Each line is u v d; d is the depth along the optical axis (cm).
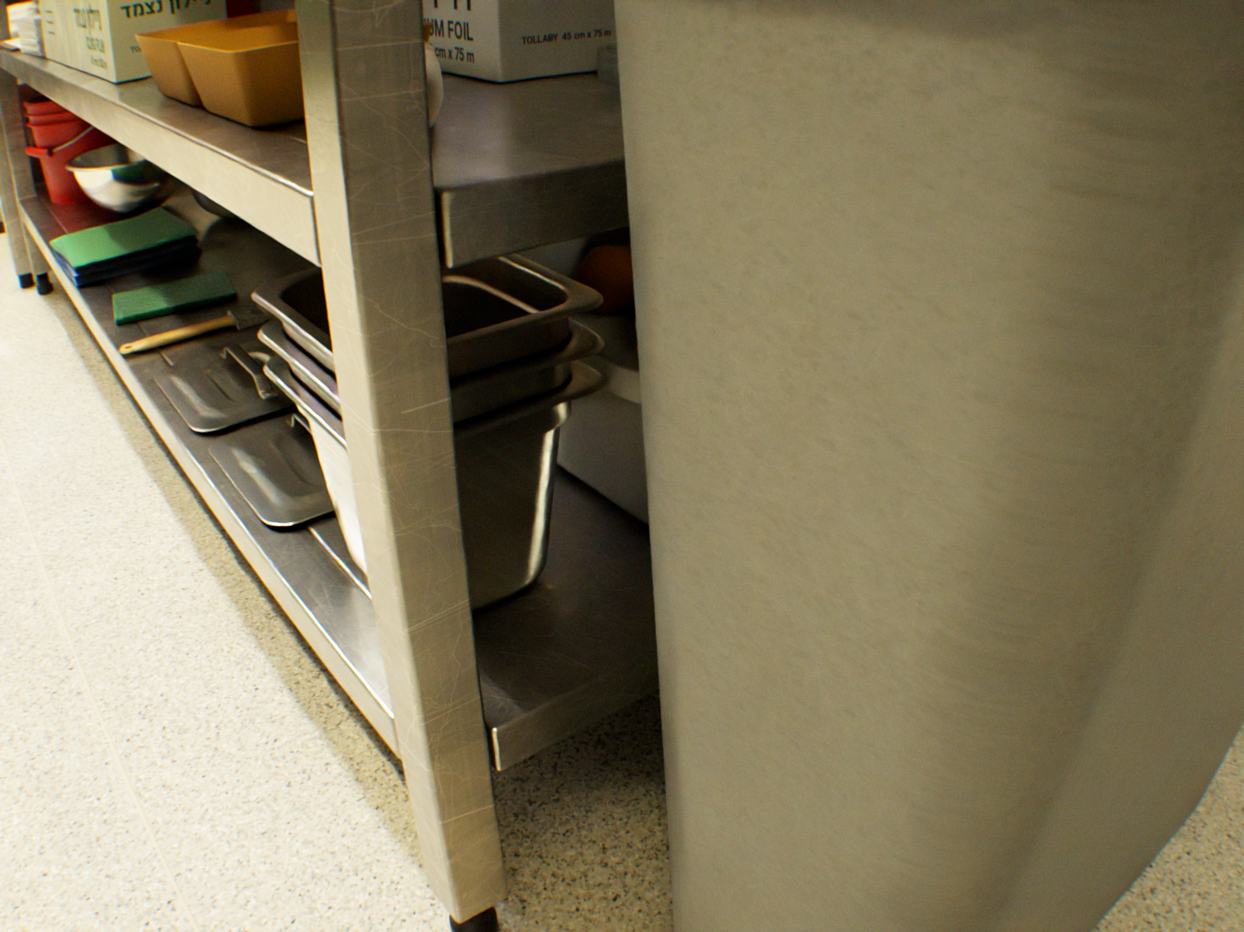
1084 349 24.2
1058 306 24.0
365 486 47.2
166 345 105.0
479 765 56.8
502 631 64.0
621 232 116.9
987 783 33.1
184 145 56.8
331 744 82.1
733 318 33.7
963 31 22.7
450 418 46.2
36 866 68.6
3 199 175.2
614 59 70.2
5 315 172.7
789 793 41.2
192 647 92.4
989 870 36.0
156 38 63.7
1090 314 23.7
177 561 104.7
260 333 61.5
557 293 60.4
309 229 43.1
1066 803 35.8
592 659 61.7
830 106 27.0
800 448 33.3
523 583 65.8
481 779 57.4
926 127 24.7
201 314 112.6
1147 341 23.7
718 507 38.2
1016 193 23.4
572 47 67.7
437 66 47.1
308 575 69.0
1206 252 22.5
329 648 63.3
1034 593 28.5
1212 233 22.2
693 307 35.2
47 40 109.3
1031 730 31.5
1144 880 67.6
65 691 86.2
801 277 30.4
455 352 53.8
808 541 34.6
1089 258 23.0
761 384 33.7
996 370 25.9
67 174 160.4
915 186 25.7
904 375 28.5
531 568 65.7
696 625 42.5
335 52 35.9
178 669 89.6
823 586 34.8
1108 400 24.7
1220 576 36.7
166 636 93.7
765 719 40.7
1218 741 61.4
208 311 113.4
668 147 33.1
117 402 138.7
